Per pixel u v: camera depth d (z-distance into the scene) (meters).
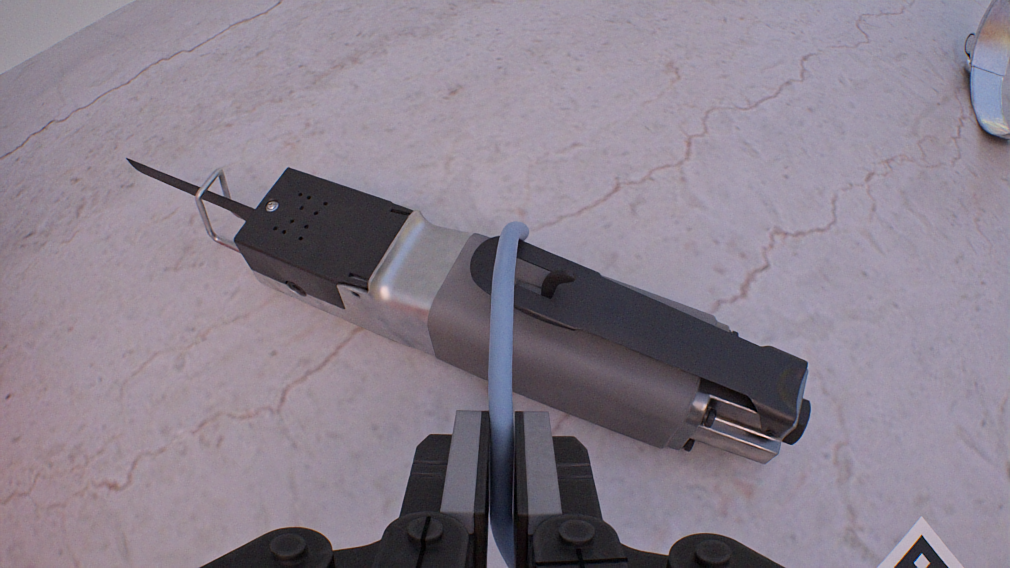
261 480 0.207
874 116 0.301
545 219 0.265
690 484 0.205
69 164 0.294
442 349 0.213
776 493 0.202
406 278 0.206
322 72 0.320
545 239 0.260
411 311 0.202
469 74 0.315
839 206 0.268
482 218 0.266
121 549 0.190
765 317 0.239
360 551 0.086
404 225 0.214
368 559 0.084
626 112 0.299
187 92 0.318
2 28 0.394
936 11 0.366
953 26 0.357
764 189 0.273
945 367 0.224
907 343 0.231
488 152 0.286
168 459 0.210
